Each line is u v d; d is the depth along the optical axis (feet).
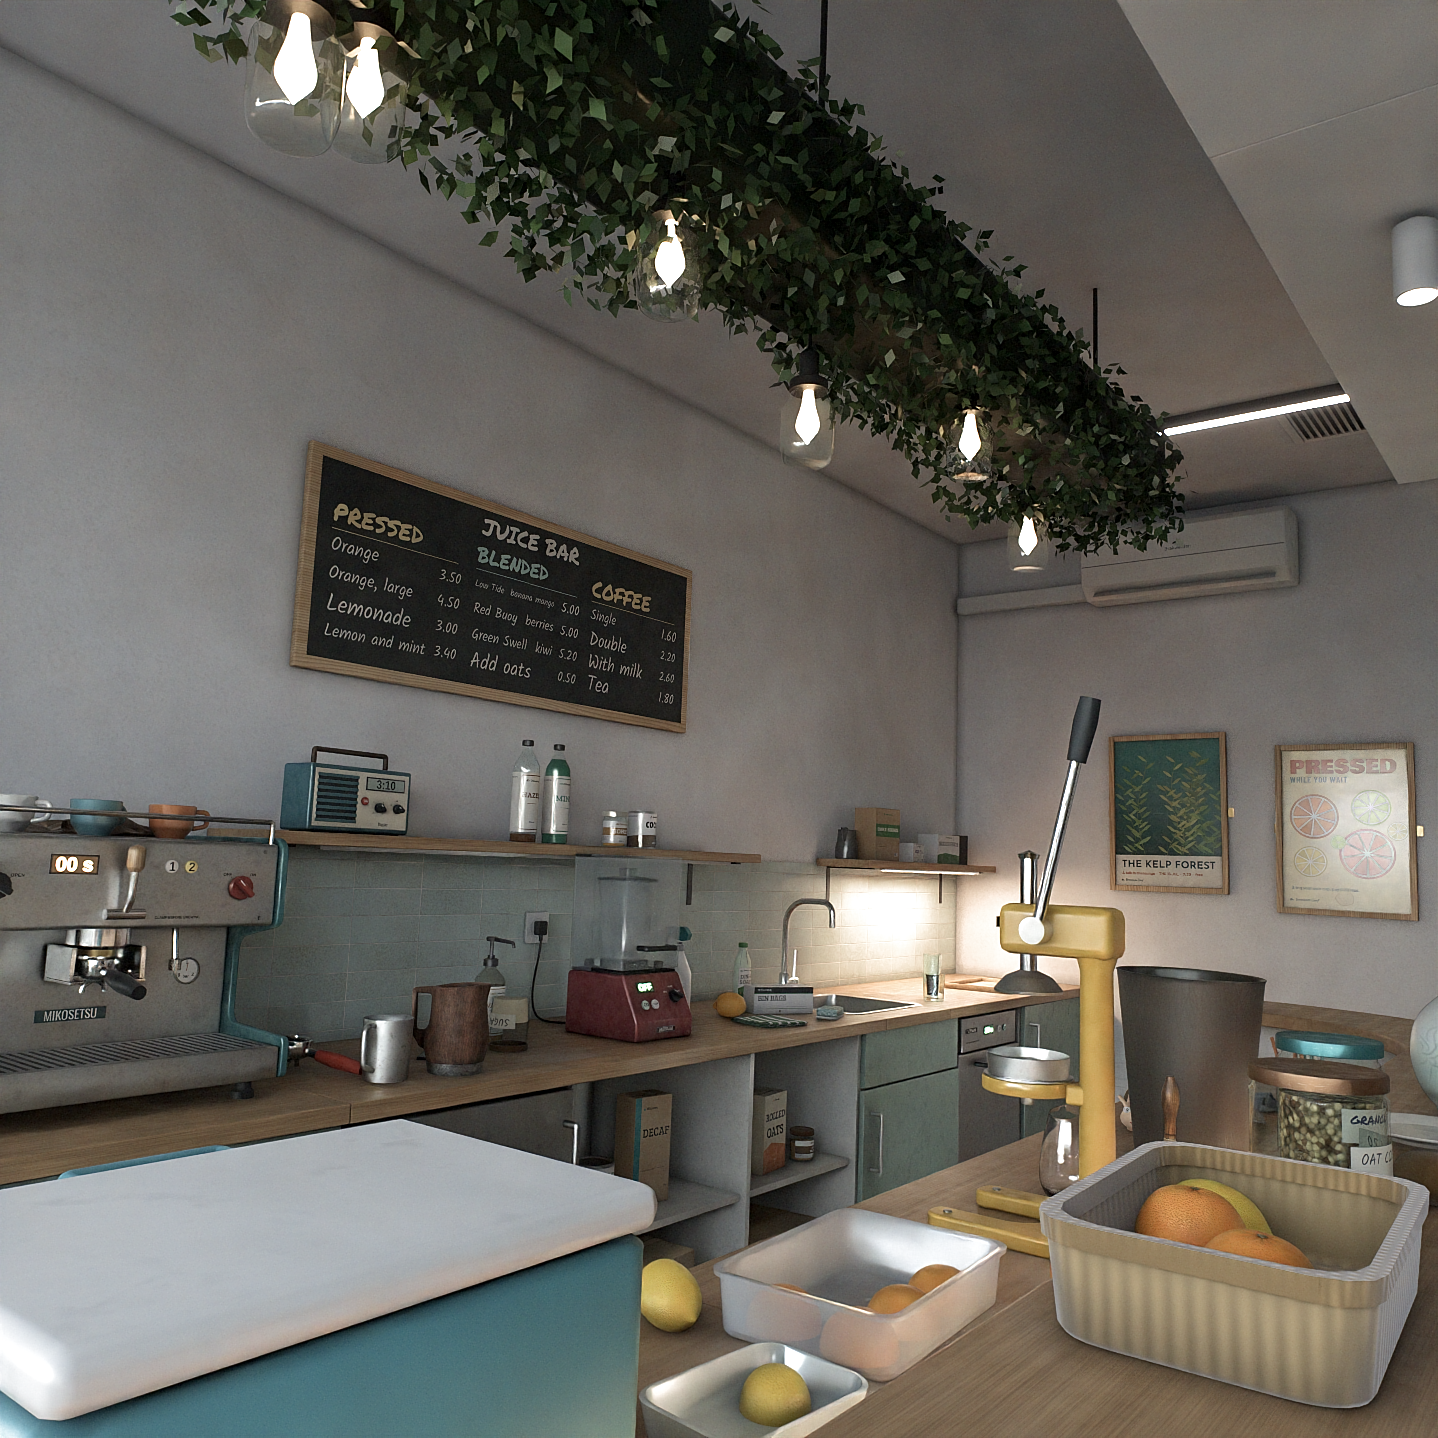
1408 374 7.980
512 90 4.772
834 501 15.176
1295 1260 2.353
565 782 10.348
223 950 7.354
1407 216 6.109
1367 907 13.978
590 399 11.635
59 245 7.695
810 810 14.386
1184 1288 2.329
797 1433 2.869
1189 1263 2.316
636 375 12.160
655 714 12.048
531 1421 2.058
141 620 8.002
